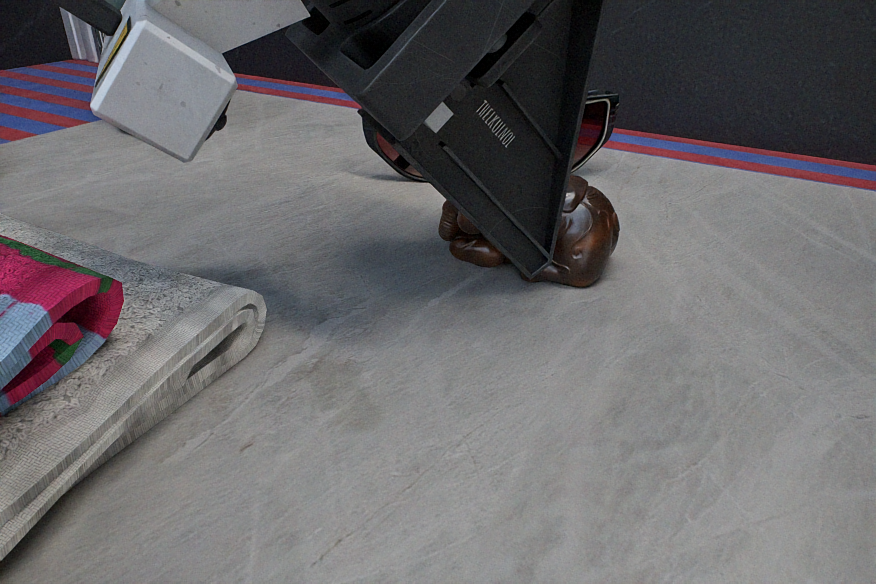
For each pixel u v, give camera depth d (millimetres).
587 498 155
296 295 240
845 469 165
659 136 445
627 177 365
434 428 176
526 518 150
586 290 247
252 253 270
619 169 377
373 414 181
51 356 145
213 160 379
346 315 228
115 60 141
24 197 322
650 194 341
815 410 186
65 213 305
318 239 284
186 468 162
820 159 404
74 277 145
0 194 325
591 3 184
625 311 234
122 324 172
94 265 193
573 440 173
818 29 379
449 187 209
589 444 172
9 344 128
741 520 150
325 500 153
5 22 602
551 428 177
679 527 148
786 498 156
